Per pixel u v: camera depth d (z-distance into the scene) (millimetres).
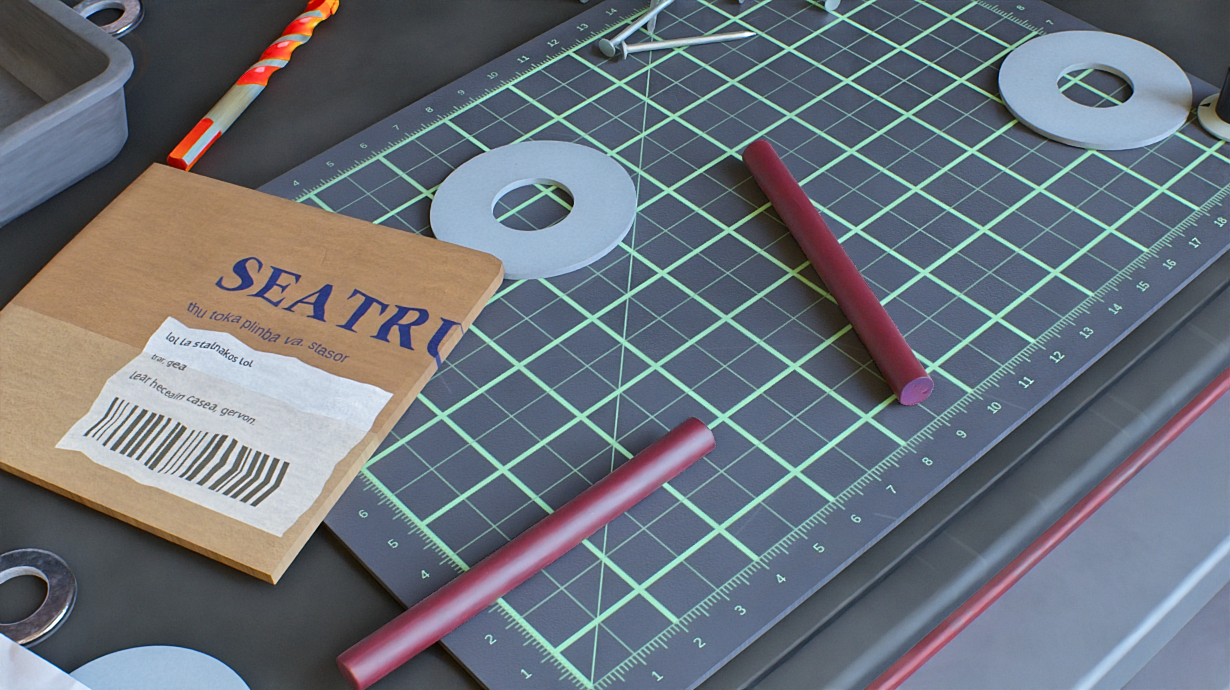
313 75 529
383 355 420
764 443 397
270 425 406
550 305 437
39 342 436
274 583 376
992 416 398
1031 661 401
